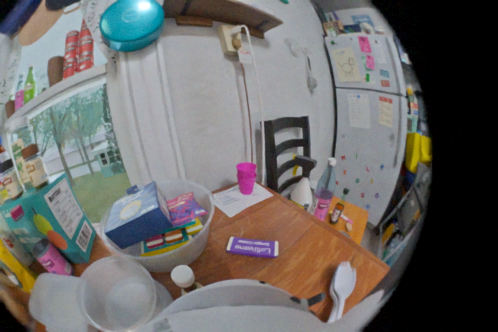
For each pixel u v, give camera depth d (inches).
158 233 8.39
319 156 31.16
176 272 4.54
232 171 20.29
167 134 15.02
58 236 6.16
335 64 21.20
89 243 9.30
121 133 15.58
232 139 18.81
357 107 19.78
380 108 10.87
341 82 22.32
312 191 17.87
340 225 11.57
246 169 15.41
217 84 15.97
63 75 10.72
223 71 15.68
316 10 17.45
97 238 10.68
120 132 15.51
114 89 13.74
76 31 8.77
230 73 16.05
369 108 15.22
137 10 7.44
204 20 11.94
